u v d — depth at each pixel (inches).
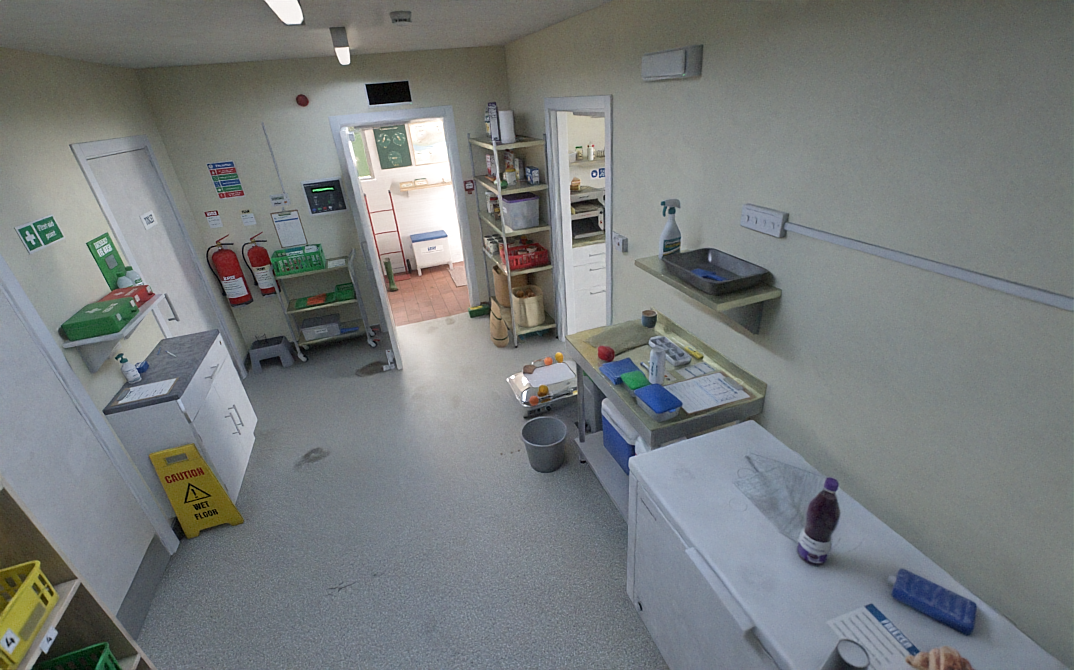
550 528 101.76
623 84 99.41
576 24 113.20
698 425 76.78
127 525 91.43
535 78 145.45
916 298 52.53
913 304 52.98
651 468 68.42
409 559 97.72
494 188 154.07
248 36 100.20
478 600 88.58
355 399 152.71
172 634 87.50
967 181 45.68
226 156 154.35
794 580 51.78
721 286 69.69
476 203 185.26
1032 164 40.95
